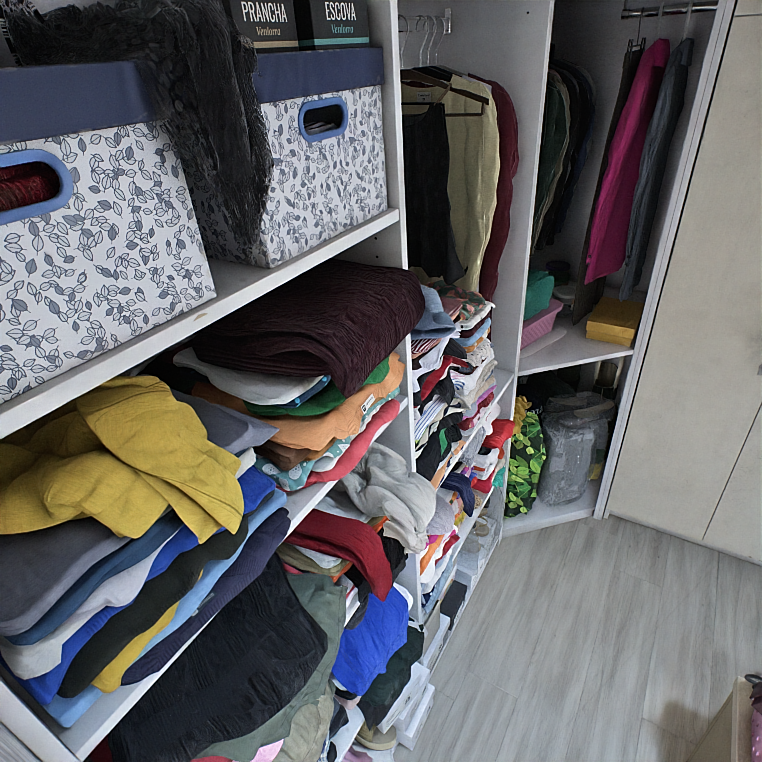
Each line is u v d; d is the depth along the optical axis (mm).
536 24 1160
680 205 1489
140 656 548
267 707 628
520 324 1583
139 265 446
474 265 1325
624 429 1958
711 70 1304
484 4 1194
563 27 1864
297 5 568
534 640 1817
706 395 1727
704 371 1691
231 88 433
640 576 2004
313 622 702
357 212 712
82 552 480
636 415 1902
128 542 516
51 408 397
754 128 1317
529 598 1956
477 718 1618
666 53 1496
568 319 2007
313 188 620
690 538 2117
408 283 783
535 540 2182
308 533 877
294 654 659
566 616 1885
